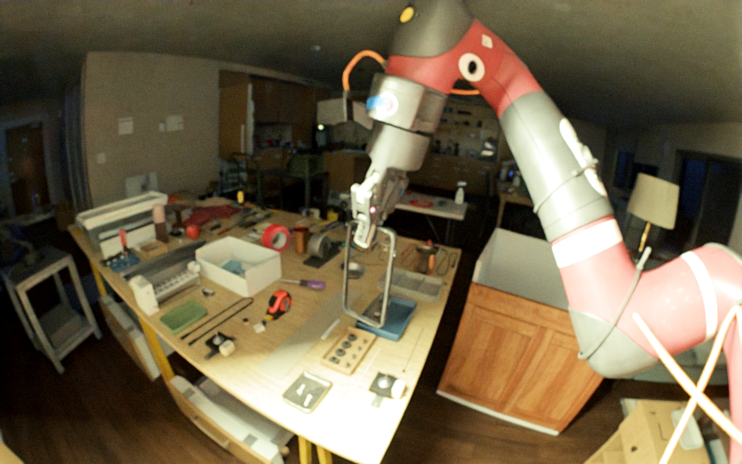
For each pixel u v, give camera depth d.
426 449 1.108
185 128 3.492
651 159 3.181
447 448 1.104
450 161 6.912
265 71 4.614
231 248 1.194
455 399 1.400
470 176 6.801
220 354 0.675
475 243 3.767
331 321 0.870
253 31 2.508
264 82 5.112
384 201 0.367
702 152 1.756
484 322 1.186
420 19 0.245
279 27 2.457
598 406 1.153
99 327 1.536
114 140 2.528
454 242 3.757
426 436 1.184
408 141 0.317
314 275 1.136
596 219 0.230
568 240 0.254
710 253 0.132
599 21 1.147
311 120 6.435
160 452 0.871
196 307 0.845
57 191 3.584
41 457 0.462
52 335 1.031
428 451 1.096
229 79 3.973
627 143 4.130
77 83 2.225
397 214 4.812
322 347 0.755
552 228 0.274
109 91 2.253
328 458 0.711
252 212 1.809
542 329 1.023
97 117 2.220
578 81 2.695
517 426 1.172
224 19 2.045
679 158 2.395
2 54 0.751
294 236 1.274
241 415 1.172
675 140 2.397
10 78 1.266
